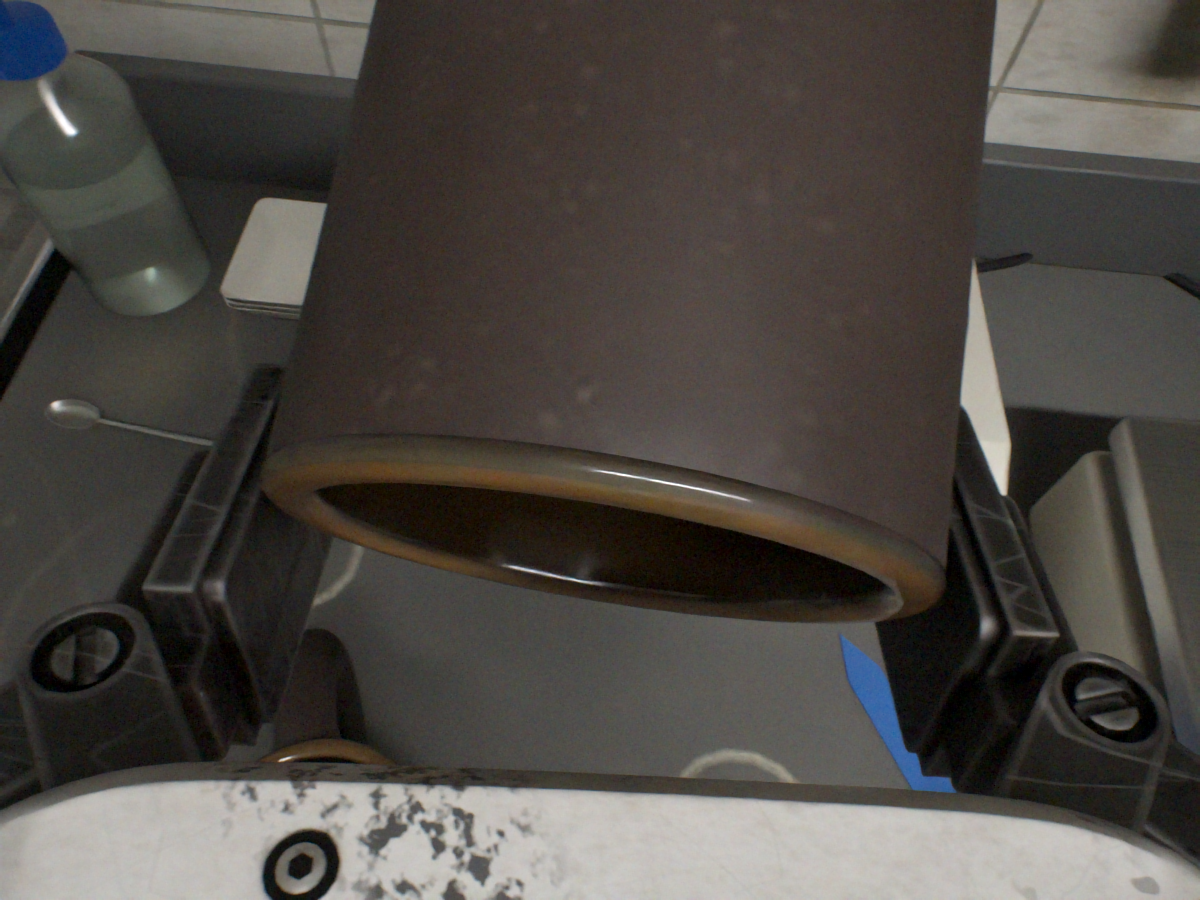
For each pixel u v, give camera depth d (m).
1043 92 0.528
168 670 0.094
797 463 0.077
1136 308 0.579
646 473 0.073
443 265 0.081
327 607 0.451
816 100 0.085
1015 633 0.096
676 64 0.083
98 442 0.493
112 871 0.062
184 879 0.061
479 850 0.064
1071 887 0.065
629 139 0.081
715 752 0.424
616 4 0.085
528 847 0.064
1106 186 0.535
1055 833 0.068
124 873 0.061
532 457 0.073
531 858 0.063
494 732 0.424
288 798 0.066
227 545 0.099
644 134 0.081
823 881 0.064
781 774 0.420
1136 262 0.584
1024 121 0.546
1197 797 0.092
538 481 0.074
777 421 0.077
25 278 0.545
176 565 0.095
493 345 0.077
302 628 0.125
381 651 0.441
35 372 0.515
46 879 0.061
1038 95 0.530
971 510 0.108
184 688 0.094
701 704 0.435
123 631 0.094
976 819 0.068
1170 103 0.527
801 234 0.081
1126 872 0.066
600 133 0.081
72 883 0.061
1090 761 0.088
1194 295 0.587
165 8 0.534
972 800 0.071
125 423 0.494
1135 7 0.480
